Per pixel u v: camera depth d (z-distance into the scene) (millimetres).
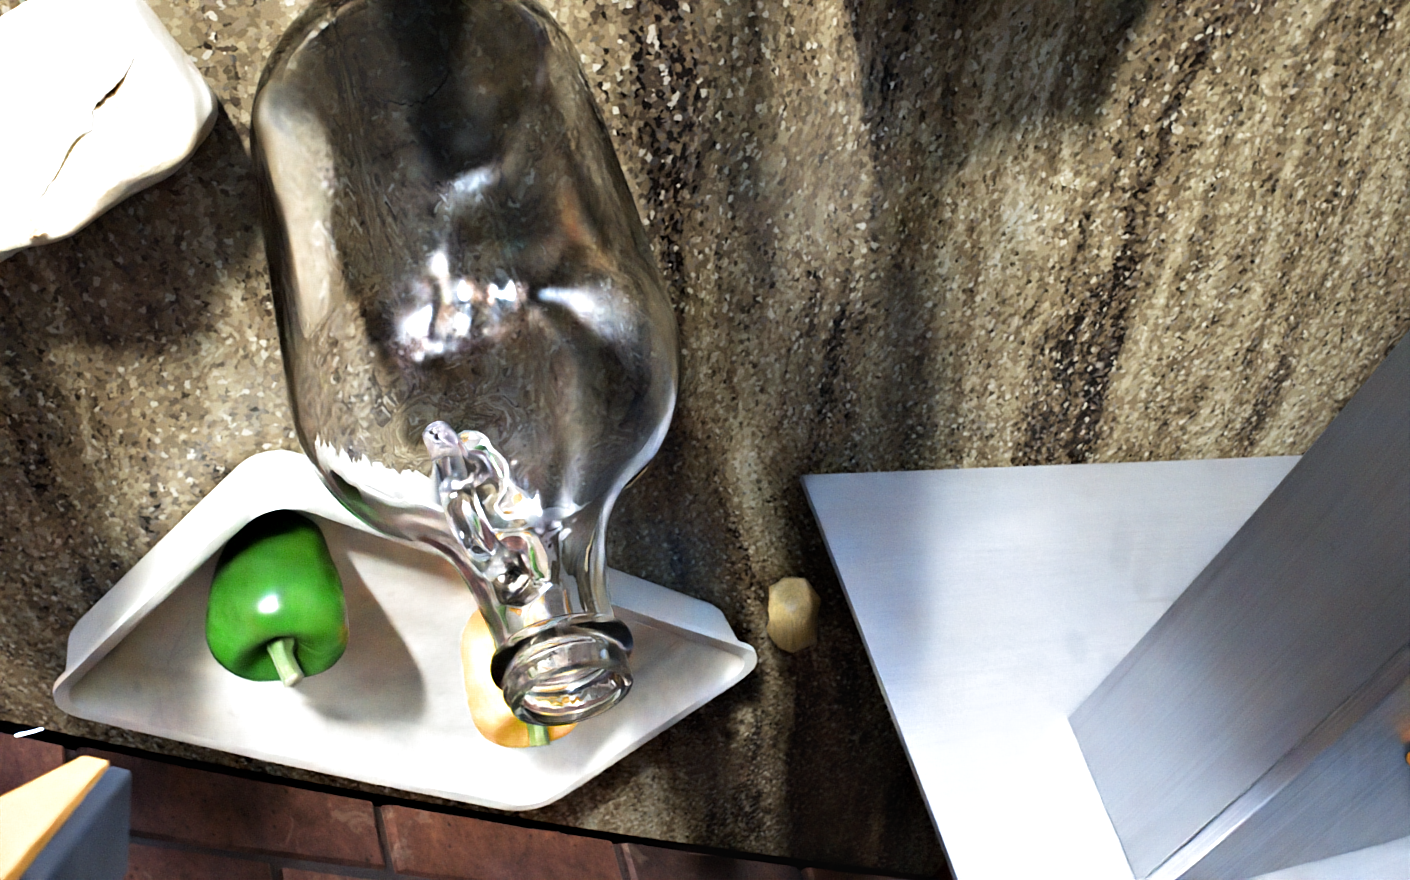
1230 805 726
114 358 674
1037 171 750
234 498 739
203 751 959
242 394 717
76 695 810
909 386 861
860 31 649
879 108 688
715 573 958
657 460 850
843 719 1178
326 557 774
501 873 1119
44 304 636
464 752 1030
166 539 772
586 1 598
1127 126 741
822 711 1156
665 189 692
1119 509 956
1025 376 886
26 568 769
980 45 674
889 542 879
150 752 2548
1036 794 802
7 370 659
